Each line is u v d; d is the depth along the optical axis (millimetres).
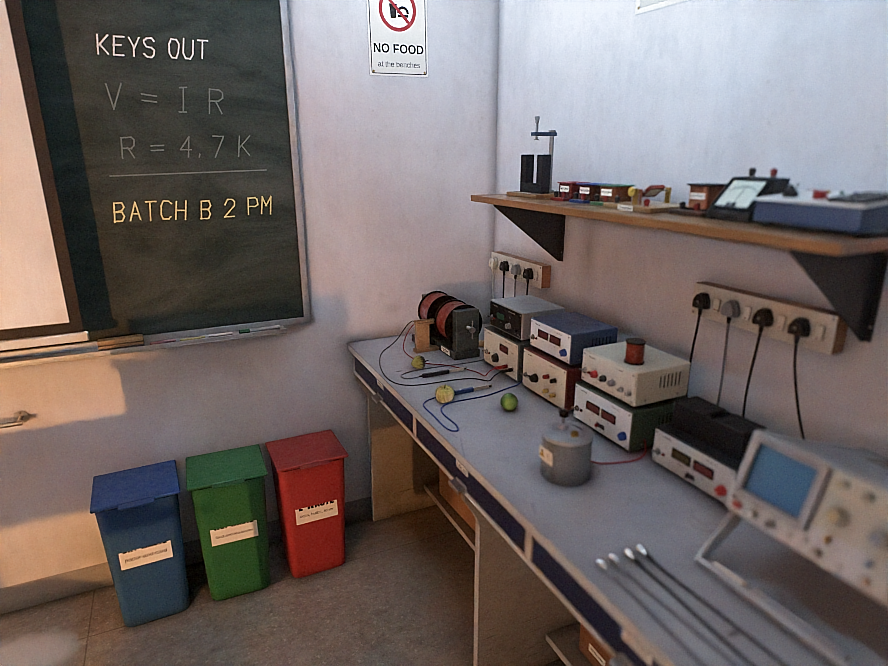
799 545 886
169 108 1802
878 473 914
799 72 1206
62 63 1664
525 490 1265
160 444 2079
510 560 1616
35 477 1938
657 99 1551
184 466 2136
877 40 1071
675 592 970
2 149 1564
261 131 1928
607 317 1845
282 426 2253
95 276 1840
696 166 1466
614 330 1637
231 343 2088
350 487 2452
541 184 1774
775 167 1280
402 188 2198
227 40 1818
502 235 2356
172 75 1782
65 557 2047
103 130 1746
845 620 910
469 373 1935
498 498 1267
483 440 1485
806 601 949
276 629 1937
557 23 1879
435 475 2573
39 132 1587
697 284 1461
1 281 1642
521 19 2051
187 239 1922
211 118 1857
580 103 1829
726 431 1209
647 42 1556
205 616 1994
